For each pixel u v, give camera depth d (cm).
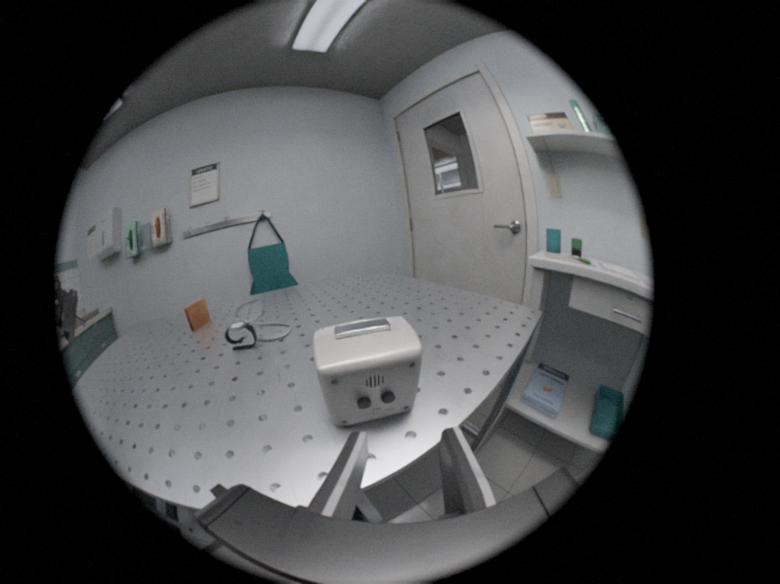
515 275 76.5
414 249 148.3
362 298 61.6
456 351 28.0
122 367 18.9
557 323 53.9
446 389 20.7
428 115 89.8
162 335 41.5
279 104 89.5
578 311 41.5
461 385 20.5
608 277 13.2
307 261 128.7
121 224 51.6
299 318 50.7
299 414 19.6
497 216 78.4
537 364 64.6
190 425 14.1
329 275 138.1
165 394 17.9
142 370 21.6
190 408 17.2
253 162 96.4
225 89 60.7
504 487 26.2
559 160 32.1
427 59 55.6
